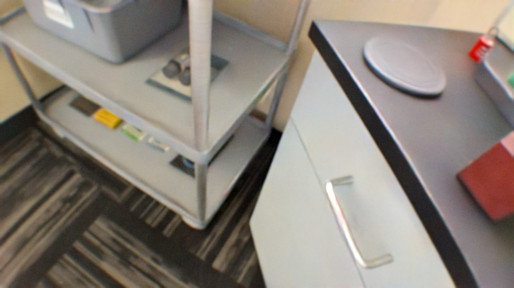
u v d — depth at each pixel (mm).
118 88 583
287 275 591
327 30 328
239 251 907
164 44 698
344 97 318
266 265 750
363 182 303
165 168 877
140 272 816
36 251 786
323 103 364
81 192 930
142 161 878
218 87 634
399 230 257
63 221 859
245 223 968
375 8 645
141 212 929
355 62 296
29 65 912
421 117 260
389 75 279
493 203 194
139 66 634
